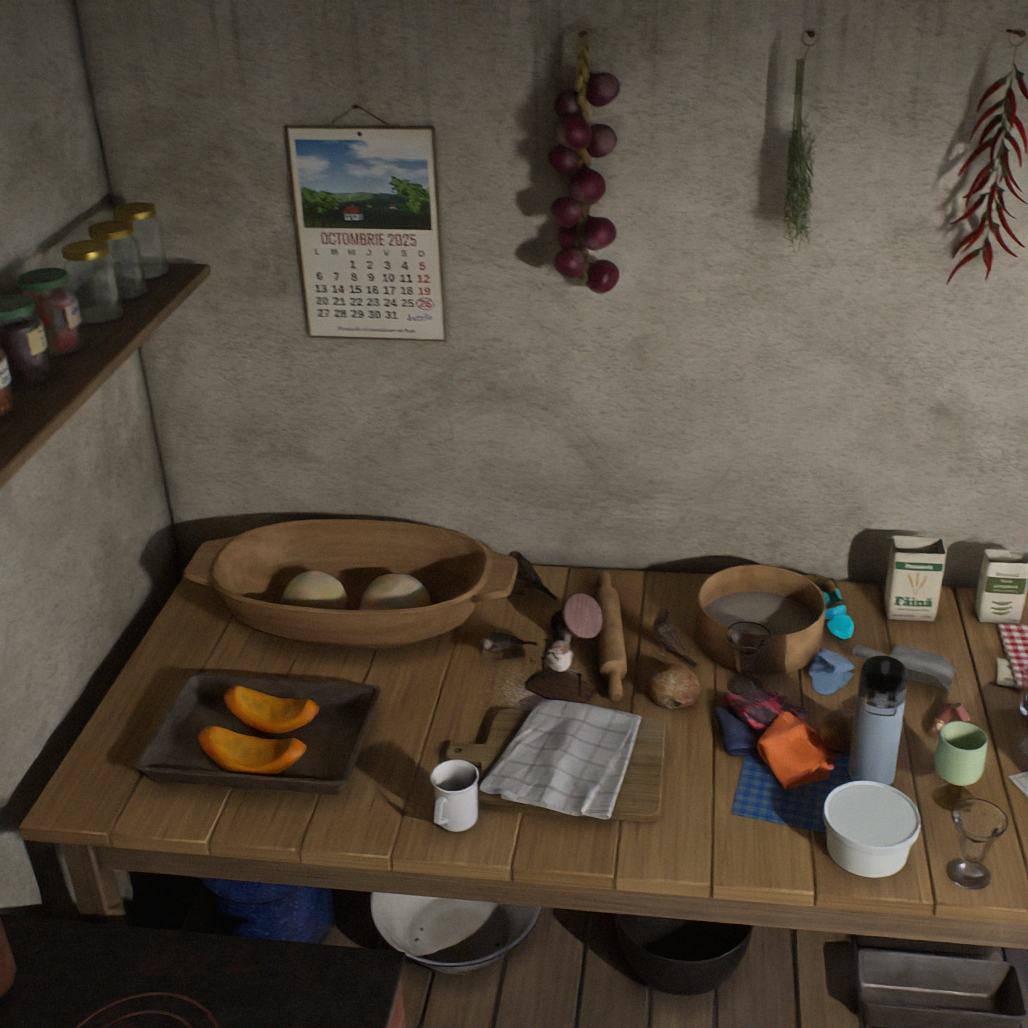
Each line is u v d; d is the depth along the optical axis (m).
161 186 2.678
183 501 3.063
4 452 1.980
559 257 2.501
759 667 2.609
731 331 2.666
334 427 2.907
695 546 2.933
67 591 2.608
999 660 2.628
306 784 2.329
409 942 2.752
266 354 2.839
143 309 2.480
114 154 2.658
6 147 2.309
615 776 2.333
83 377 2.214
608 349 2.723
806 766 2.351
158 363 2.887
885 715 2.205
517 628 2.776
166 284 2.595
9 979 2.126
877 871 2.133
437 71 2.486
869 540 2.864
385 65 2.493
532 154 2.540
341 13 2.456
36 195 2.419
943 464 2.749
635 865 2.180
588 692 2.569
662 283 2.635
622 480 2.874
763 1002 2.602
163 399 2.932
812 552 2.899
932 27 2.327
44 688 2.533
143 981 2.147
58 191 2.499
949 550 2.849
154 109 2.599
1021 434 2.691
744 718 2.434
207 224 2.706
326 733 2.492
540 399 2.803
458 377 2.803
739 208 2.537
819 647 2.666
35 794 2.516
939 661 2.589
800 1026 2.555
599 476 2.877
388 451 2.919
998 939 2.188
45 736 2.545
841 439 2.753
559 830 2.256
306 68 2.517
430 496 2.963
